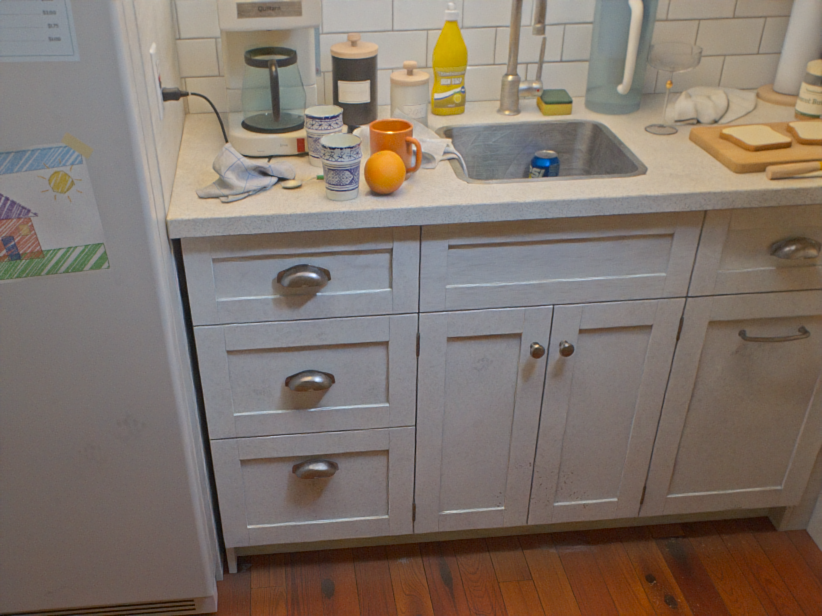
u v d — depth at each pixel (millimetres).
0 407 1662
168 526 1870
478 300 1808
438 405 1952
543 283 1799
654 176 1750
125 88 1354
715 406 2034
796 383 2017
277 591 2170
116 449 1743
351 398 1930
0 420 1679
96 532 1862
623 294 1831
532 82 2038
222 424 1929
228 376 1860
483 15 2038
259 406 1920
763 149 1786
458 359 1896
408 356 1871
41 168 1411
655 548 2268
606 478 2132
